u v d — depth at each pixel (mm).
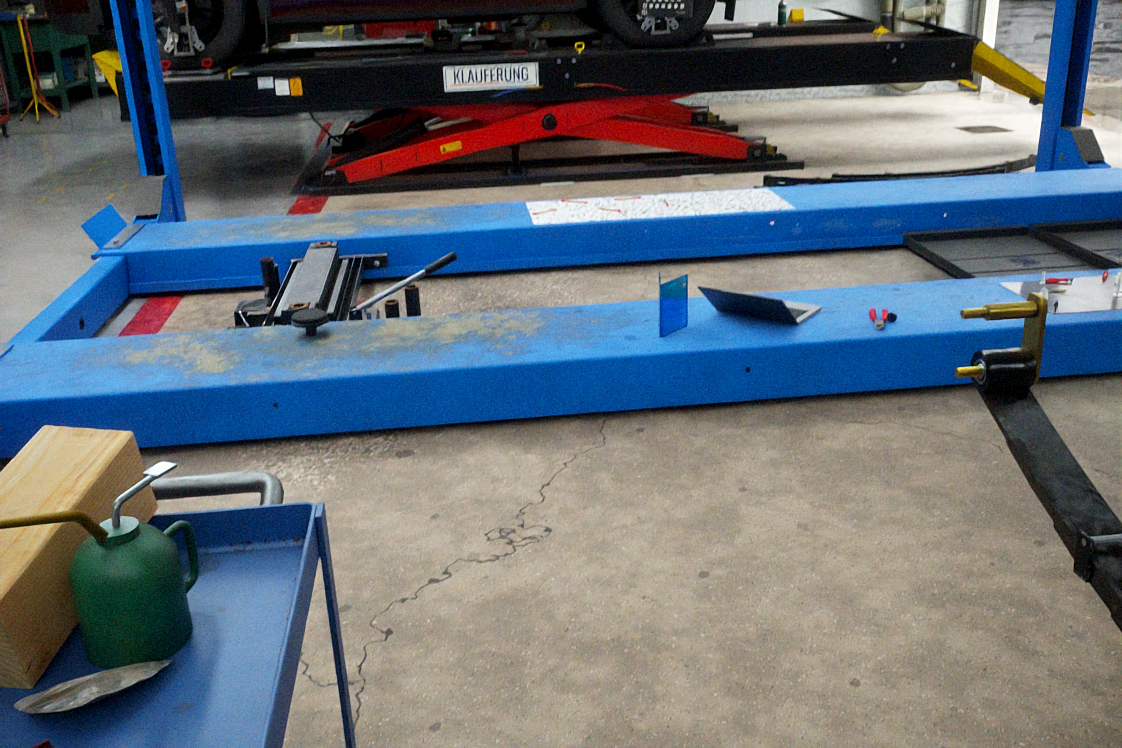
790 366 3233
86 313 4021
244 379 3079
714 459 2954
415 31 9247
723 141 6739
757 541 2539
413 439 3144
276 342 3371
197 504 2809
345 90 6218
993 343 3287
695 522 2633
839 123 8422
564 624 2251
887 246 4965
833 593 2325
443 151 6499
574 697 2029
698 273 4655
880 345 3244
